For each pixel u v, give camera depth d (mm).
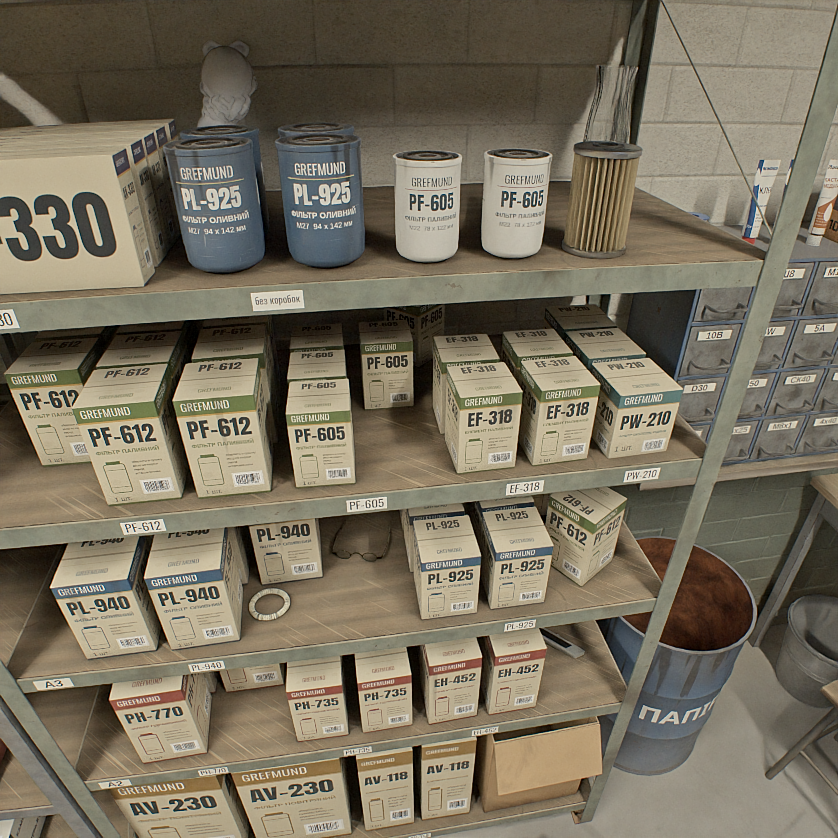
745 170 1202
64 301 640
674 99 1105
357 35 972
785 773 1722
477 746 1542
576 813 1638
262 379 889
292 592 1119
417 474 893
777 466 1330
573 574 1132
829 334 1180
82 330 932
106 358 851
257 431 799
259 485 848
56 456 897
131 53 932
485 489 887
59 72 931
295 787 1321
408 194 677
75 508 826
